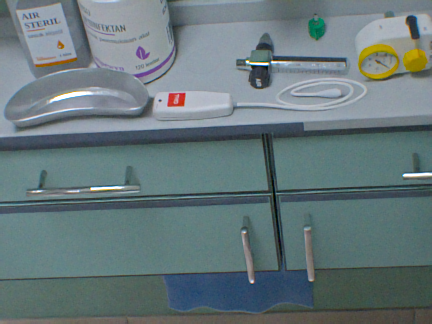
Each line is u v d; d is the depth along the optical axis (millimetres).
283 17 1569
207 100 1455
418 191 1563
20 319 2271
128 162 1541
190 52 1552
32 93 1508
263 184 1567
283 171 1542
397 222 1624
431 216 1609
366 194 1574
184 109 1450
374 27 1439
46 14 1453
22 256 1737
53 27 1472
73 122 1489
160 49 1490
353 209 1603
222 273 1933
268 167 1537
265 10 1560
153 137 1477
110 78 1508
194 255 1714
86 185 1586
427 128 1457
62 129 1483
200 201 1604
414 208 1595
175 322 2247
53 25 1469
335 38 1534
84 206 1625
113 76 1504
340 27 1548
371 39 1430
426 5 1540
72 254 1726
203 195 1597
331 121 1438
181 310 2030
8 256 1738
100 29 1442
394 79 1468
